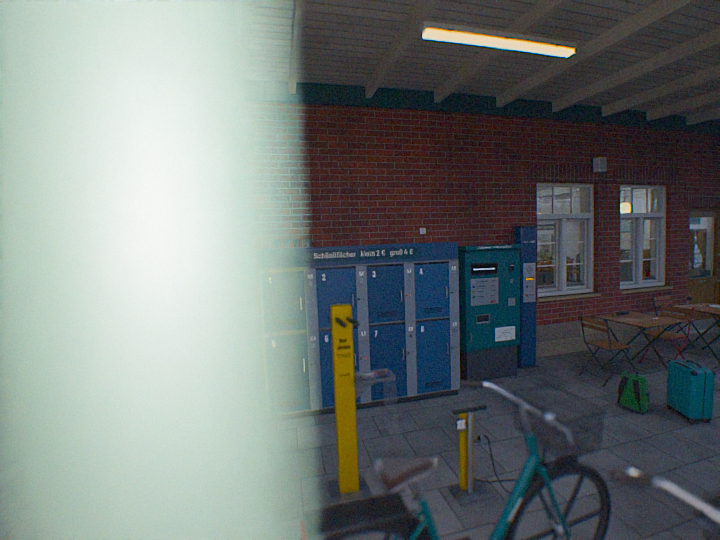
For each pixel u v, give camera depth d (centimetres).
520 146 492.4
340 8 269.8
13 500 9.8
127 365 9.8
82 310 9.3
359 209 442.9
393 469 138.6
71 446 9.5
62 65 8.9
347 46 330.2
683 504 217.4
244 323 12.3
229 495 11.6
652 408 346.6
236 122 12.0
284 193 420.4
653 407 348.5
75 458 9.5
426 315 388.1
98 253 9.4
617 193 538.2
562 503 228.2
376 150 443.8
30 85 8.8
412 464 141.3
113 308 9.6
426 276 385.5
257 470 12.7
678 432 300.4
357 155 438.5
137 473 10.0
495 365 446.1
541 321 516.8
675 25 290.6
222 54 11.5
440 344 394.1
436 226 468.7
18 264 9.1
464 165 473.5
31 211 9.0
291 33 305.5
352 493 248.3
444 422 344.4
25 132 8.9
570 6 268.2
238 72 12.0
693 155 574.4
